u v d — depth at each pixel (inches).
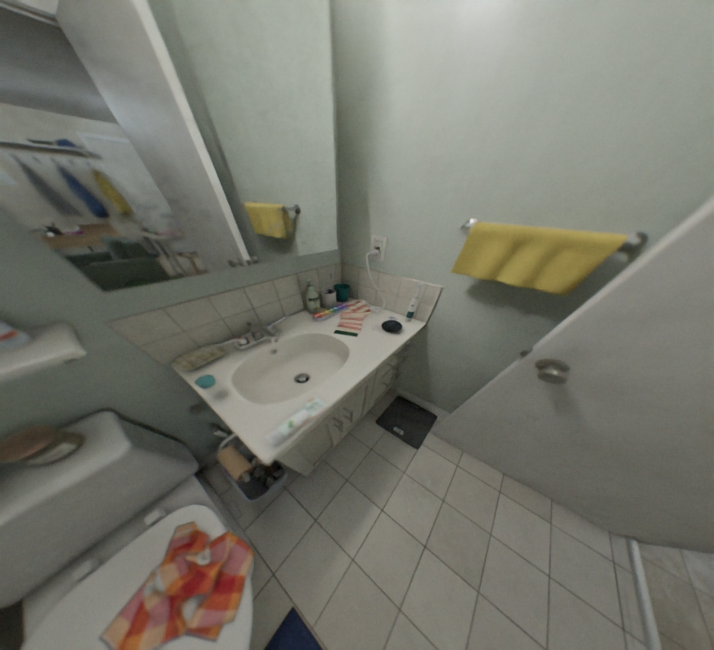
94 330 17.72
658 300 13.69
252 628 24.82
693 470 19.67
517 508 35.62
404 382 50.65
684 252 11.89
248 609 17.86
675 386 16.20
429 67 16.94
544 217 18.61
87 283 15.97
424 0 15.09
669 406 17.32
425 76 17.37
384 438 45.08
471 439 38.24
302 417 17.85
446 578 28.70
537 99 14.99
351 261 35.44
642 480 23.56
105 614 17.22
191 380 21.82
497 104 16.15
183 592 17.50
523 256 19.26
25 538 15.81
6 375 11.64
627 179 14.94
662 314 14.01
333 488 37.01
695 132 12.57
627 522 29.58
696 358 14.50
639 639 25.23
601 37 12.39
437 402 47.84
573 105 14.32
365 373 23.69
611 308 15.26
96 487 17.85
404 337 30.17
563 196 17.19
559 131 15.31
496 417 30.34
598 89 13.45
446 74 16.66
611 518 30.95
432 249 26.20
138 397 23.54
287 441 16.85
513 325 26.39
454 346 34.23
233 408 19.21
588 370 18.99
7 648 21.27
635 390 17.94
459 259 22.51
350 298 40.97
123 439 18.68
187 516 22.64
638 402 18.43
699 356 14.36
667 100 12.45
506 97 15.71
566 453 27.33
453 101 17.36
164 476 23.37
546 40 13.42
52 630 16.54
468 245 21.23
